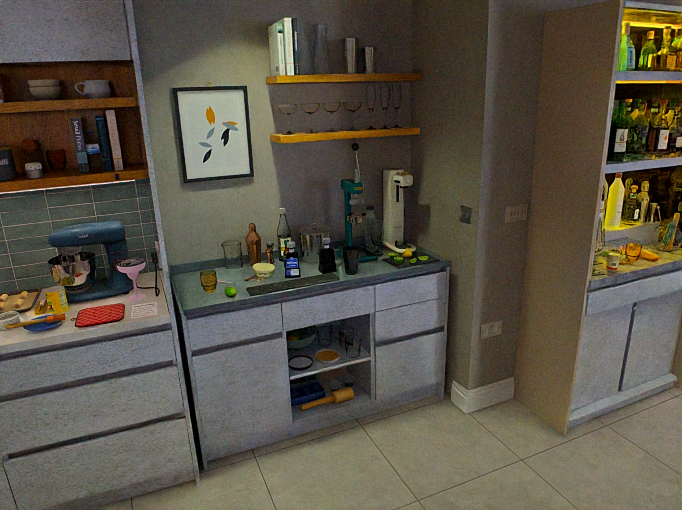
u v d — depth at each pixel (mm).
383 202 2920
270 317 2356
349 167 2841
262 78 2514
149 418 2137
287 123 2629
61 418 1984
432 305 2730
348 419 2784
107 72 2221
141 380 2076
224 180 2580
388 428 2711
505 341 2799
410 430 2688
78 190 2306
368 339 2677
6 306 2150
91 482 2110
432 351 2823
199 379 2298
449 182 2658
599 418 2721
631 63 2185
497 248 2582
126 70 2250
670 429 2602
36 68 2108
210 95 2424
